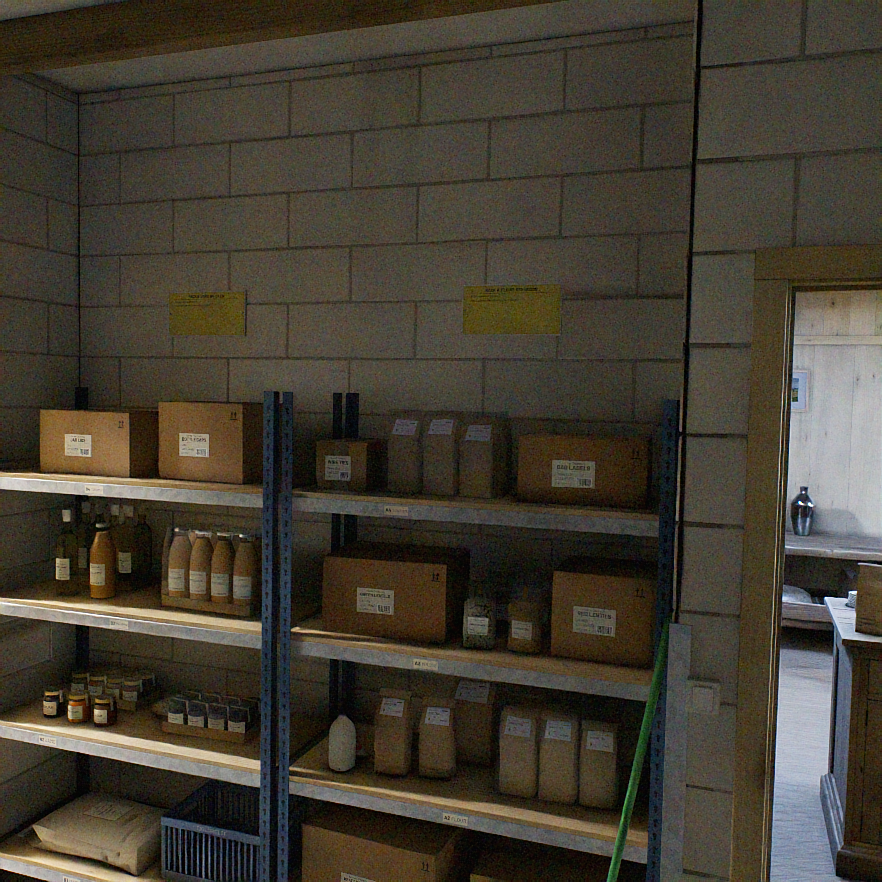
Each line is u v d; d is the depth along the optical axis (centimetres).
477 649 248.5
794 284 180.8
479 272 284.8
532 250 278.5
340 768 264.4
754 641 184.2
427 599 253.8
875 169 173.5
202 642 328.6
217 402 280.7
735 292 183.4
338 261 301.8
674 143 262.3
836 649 375.6
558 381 277.8
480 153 282.8
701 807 191.0
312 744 291.1
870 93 173.1
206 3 244.0
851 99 174.3
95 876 289.7
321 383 306.3
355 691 307.7
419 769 263.0
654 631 240.8
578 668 233.0
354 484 259.8
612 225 269.7
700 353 186.5
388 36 274.8
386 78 292.4
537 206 277.4
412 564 254.6
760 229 181.2
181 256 323.3
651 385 268.0
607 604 237.3
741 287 182.9
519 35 271.9
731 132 182.1
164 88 322.0
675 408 218.6
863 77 173.4
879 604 322.7
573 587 240.6
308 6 233.5
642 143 265.7
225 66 303.2
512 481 284.6
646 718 207.9
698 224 185.2
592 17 258.0
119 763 344.9
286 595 259.0
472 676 240.8
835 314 658.8
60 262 329.8
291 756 277.4
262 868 266.6
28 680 323.0
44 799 332.8
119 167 330.9
